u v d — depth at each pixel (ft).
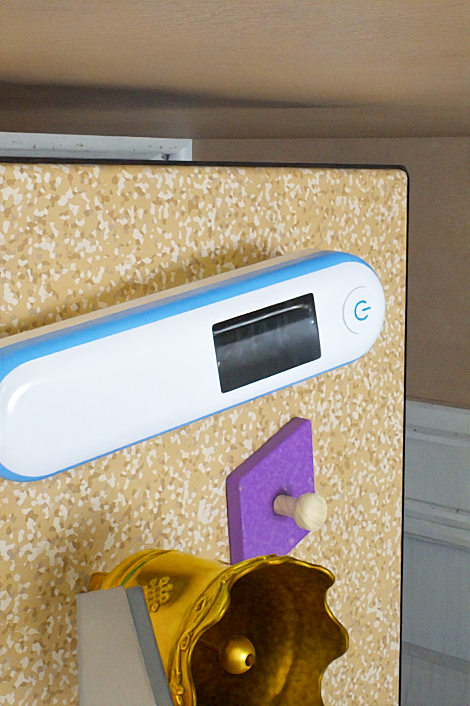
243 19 0.746
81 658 0.440
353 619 1.677
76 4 0.688
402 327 1.726
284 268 1.343
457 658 3.609
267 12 0.712
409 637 3.713
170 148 3.767
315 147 3.504
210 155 3.769
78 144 3.507
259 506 1.493
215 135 3.344
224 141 3.729
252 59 1.017
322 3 0.670
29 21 0.771
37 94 1.552
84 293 1.314
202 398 1.261
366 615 1.698
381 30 0.795
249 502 1.480
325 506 1.493
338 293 1.362
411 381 3.322
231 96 1.539
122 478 1.365
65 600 1.315
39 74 1.214
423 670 3.721
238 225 1.479
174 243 1.405
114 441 1.203
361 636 1.692
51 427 1.158
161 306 1.249
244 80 1.259
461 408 3.157
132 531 1.379
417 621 3.692
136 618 0.460
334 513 1.637
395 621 1.747
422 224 3.280
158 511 1.407
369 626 1.704
